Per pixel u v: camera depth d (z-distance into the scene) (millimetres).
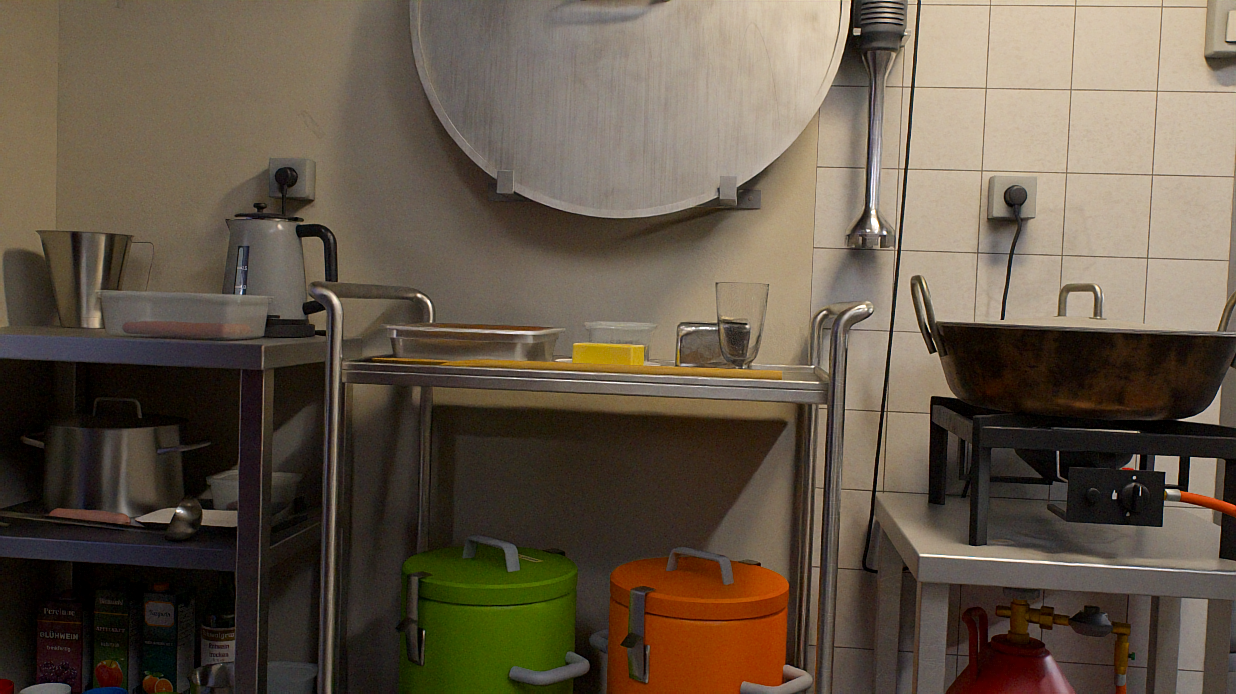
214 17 2220
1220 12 1983
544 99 2049
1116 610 2087
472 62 2080
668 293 2149
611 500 2177
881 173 2098
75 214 2267
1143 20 2039
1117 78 2048
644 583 1816
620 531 2177
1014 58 2065
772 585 1834
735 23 2026
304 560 2246
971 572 1571
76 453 1990
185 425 2137
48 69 2228
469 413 2199
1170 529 1838
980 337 1683
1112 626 1785
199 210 2239
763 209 2124
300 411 2234
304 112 2209
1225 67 2028
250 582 1794
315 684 2254
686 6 2028
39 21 2193
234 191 2230
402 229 2198
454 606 1778
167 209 2246
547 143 2048
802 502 2100
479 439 2199
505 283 2181
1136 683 2088
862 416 2120
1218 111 2032
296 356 1873
